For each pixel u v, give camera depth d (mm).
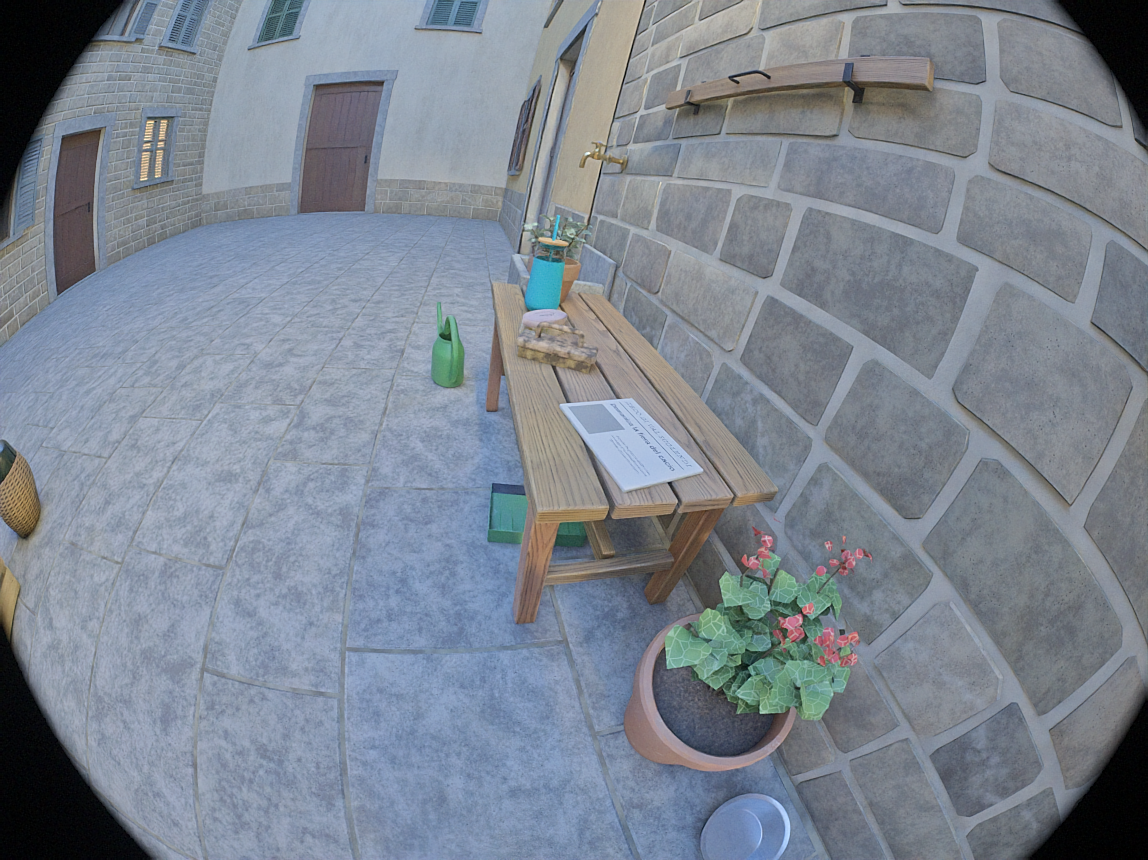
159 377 977
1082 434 167
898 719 331
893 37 280
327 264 2654
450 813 368
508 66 5033
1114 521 103
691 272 959
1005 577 247
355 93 4538
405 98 4866
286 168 4765
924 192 355
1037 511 222
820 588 445
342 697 487
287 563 671
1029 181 183
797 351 640
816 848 311
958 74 210
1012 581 235
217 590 528
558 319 897
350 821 286
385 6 3481
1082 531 152
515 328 909
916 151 347
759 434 732
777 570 443
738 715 448
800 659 385
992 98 178
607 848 358
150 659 293
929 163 332
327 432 1073
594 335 980
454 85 4999
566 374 758
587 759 514
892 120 364
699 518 693
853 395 523
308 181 5205
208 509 674
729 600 418
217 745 263
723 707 458
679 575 793
